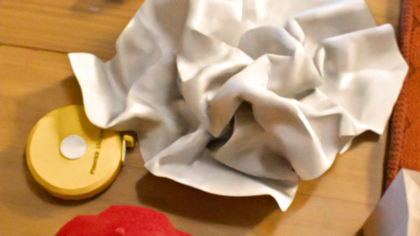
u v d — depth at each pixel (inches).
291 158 14.04
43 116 15.71
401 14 16.90
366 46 15.88
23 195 14.99
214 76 14.38
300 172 14.09
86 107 14.71
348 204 15.02
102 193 15.04
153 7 15.97
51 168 14.63
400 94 15.65
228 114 13.96
